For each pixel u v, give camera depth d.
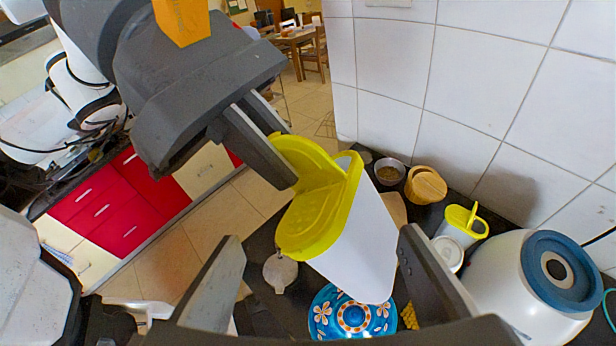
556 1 0.158
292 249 0.110
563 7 0.156
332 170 0.129
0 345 0.118
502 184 0.384
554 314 0.157
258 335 0.858
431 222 0.460
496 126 0.333
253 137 0.115
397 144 0.584
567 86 0.201
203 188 1.712
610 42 0.137
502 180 0.379
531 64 0.227
